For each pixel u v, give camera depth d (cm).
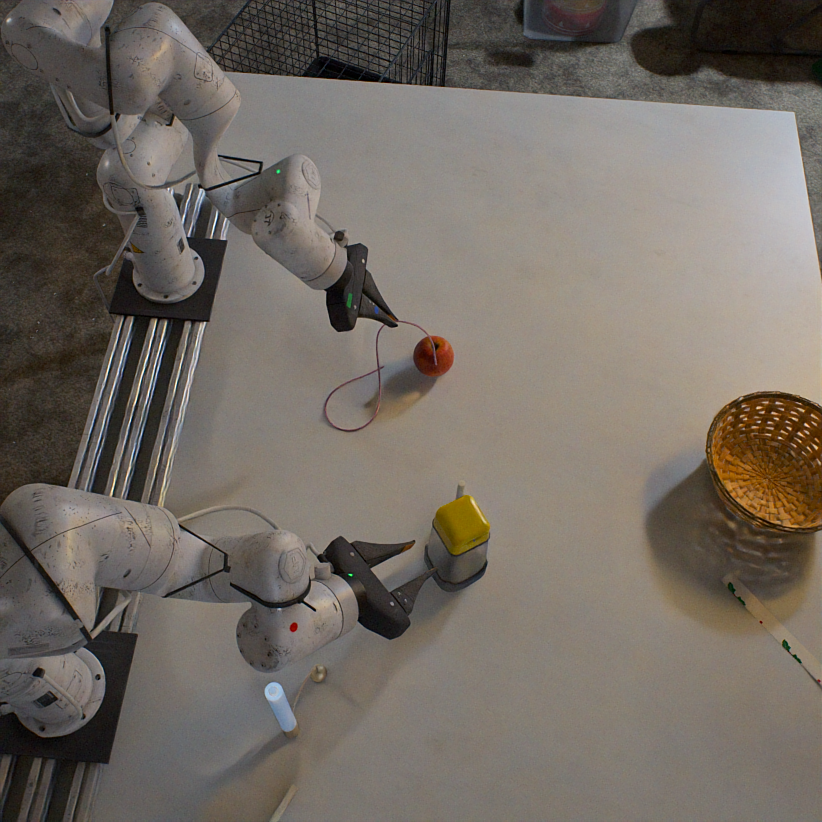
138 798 127.1
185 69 114.8
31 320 257.8
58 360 251.6
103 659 132.6
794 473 151.0
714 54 311.2
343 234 131.4
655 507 148.4
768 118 190.3
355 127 188.5
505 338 163.9
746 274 171.0
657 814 126.5
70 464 236.4
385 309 145.1
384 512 147.7
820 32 316.8
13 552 78.2
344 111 190.6
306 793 127.5
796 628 139.0
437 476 150.8
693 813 126.6
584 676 135.4
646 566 143.6
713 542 145.6
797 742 131.1
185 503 148.3
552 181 181.7
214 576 101.2
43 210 277.0
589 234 175.3
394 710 132.9
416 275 170.5
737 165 184.0
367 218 176.9
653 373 160.5
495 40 314.0
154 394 158.0
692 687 134.7
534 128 188.6
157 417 155.8
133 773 128.7
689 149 186.0
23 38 109.2
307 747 130.4
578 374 160.3
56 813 126.1
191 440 153.8
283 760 129.6
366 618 111.1
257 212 129.6
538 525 146.8
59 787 127.7
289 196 125.1
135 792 127.5
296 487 149.7
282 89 193.6
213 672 135.4
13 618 75.5
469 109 191.1
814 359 162.1
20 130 292.7
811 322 165.9
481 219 177.0
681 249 173.7
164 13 112.8
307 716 132.5
